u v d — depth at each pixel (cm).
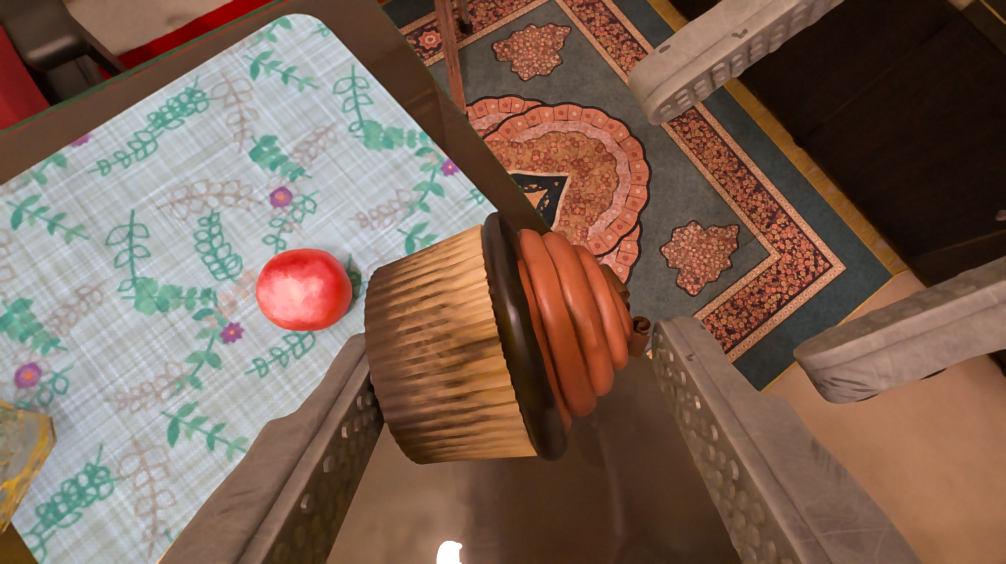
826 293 117.1
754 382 110.2
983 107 86.2
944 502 107.2
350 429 8.7
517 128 122.1
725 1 9.2
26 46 46.8
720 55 9.3
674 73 9.7
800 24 9.6
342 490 8.4
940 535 105.4
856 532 5.7
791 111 120.0
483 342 9.5
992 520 107.0
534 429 9.7
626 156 122.4
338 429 8.4
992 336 7.8
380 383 9.8
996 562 104.8
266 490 6.9
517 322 9.1
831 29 100.5
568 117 124.0
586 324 10.0
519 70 126.4
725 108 128.4
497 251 9.8
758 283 116.4
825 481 6.5
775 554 6.1
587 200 118.5
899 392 112.8
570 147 121.9
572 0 133.5
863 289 118.2
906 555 5.5
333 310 29.2
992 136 87.6
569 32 130.7
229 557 5.9
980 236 99.4
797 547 5.7
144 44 100.5
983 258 101.5
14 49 67.7
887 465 108.3
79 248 32.1
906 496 106.9
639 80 10.1
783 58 113.5
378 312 10.2
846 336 9.1
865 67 99.2
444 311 9.7
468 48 127.0
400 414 9.9
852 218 123.6
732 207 121.1
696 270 116.0
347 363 10.2
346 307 30.5
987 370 115.9
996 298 7.7
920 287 120.1
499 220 10.8
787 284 117.0
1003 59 80.1
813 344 9.4
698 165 123.4
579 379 10.1
